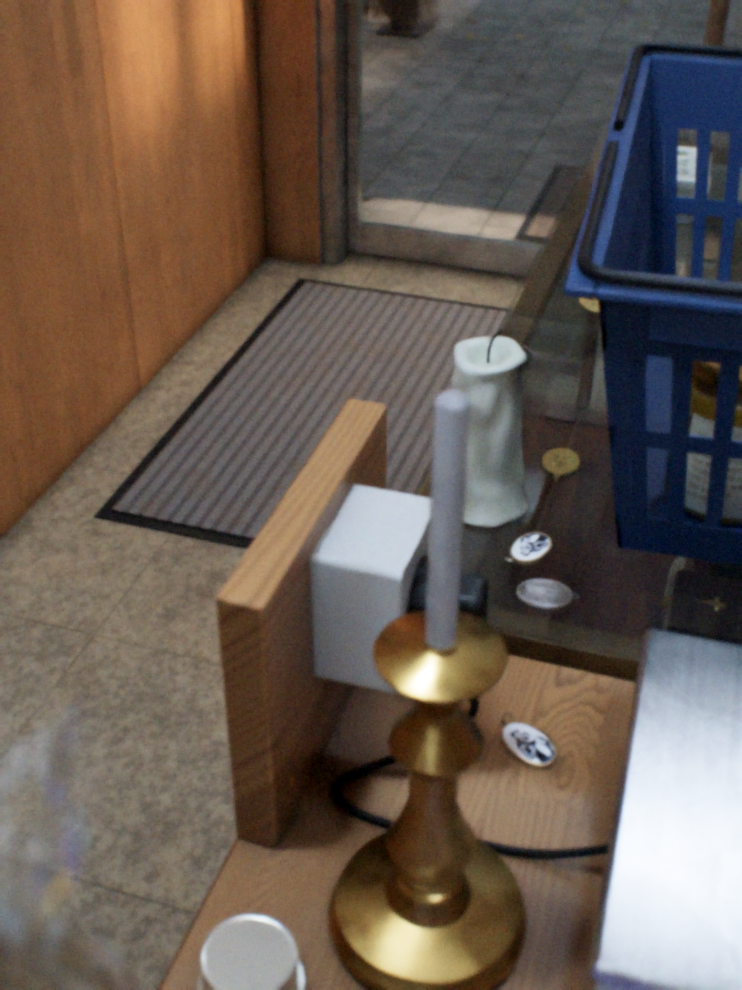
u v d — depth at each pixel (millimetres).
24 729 1912
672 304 625
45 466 2412
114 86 2399
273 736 550
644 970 460
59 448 2451
